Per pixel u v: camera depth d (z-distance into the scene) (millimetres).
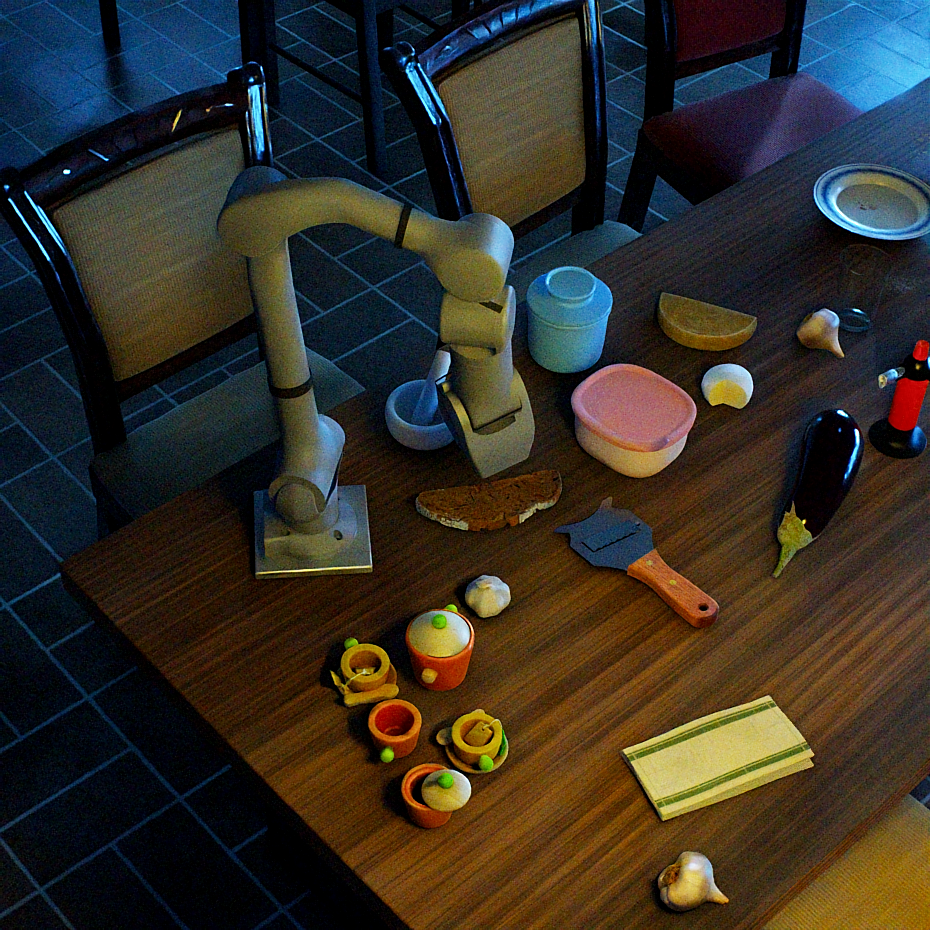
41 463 3092
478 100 2548
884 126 2628
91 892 2429
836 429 1952
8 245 3583
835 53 4286
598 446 2014
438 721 1751
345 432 2071
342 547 1906
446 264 1589
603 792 1690
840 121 3152
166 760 2612
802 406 2129
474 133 2567
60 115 3970
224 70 4132
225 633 1830
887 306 2286
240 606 1859
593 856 1633
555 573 1909
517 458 1841
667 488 2014
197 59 4170
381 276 3530
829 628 1858
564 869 1622
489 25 2538
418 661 1739
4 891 2422
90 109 3991
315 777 1694
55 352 3325
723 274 2327
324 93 4060
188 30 4279
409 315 3437
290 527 1899
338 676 1770
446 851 1634
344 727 1742
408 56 2440
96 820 2523
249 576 1892
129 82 4085
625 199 3359
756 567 1923
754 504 1998
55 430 3159
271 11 3836
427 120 2484
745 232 2402
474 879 1611
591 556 1917
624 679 1799
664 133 3118
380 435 2068
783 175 2513
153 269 2368
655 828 1659
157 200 2329
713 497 2005
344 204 1577
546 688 1787
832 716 1767
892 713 1771
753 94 3215
